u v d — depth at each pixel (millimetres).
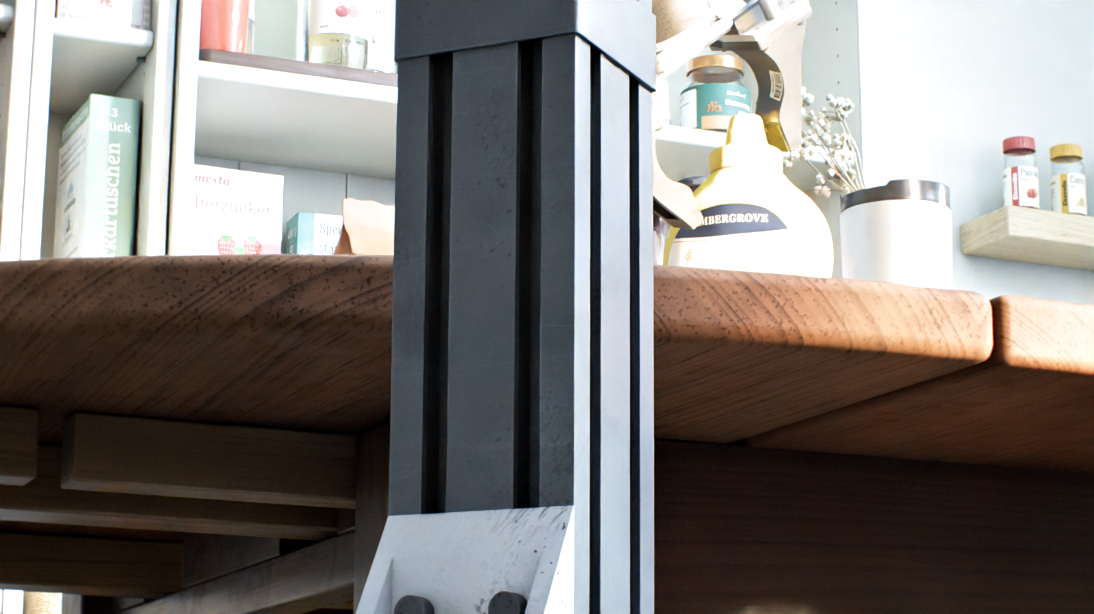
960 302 859
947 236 1497
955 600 1071
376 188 2666
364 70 2394
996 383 897
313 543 1185
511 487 671
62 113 2531
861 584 1053
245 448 997
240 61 2341
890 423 984
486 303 686
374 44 2536
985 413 960
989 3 3108
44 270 823
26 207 2219
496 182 693
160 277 816
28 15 2251
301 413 974
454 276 693
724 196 1265
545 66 694
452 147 702
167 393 933
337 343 835
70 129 2387
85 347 845
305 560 1136
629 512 698
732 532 1032
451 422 683
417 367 692
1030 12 3134
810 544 1046
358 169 2635
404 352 695
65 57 2346
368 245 2387
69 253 2329
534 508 666
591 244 699
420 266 698
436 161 712
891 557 1062
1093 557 1108
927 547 1071
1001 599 1082
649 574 708
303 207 2626
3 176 2219
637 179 728
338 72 2382
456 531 671
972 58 3078
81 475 966
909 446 1042
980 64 3082
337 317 812
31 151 2231
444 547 669
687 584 1018
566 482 664
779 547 1040
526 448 681
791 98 1290
